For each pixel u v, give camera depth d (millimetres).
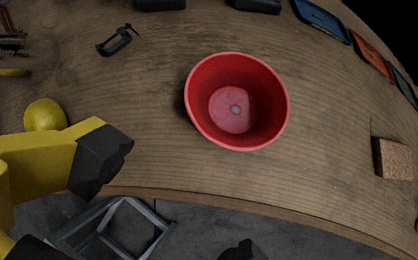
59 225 1708
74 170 50
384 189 129
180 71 200
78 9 152
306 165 200
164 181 308
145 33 173
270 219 1013
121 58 211
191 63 187
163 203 1248
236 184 265
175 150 274
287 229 991
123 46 193
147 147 287
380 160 104
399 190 103
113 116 275
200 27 141
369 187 150
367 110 84
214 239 1237
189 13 128
